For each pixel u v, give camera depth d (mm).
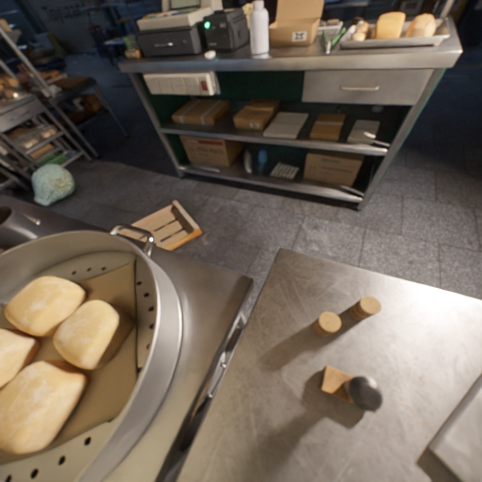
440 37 695
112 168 2190
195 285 394
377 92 845
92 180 2097
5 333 322
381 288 301
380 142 1080
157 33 1043
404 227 1324
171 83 1119
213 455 219
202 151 1685
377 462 202
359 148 1078
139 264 425
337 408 229
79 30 6157
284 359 263
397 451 205
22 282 433
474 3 2709
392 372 242
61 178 1816
